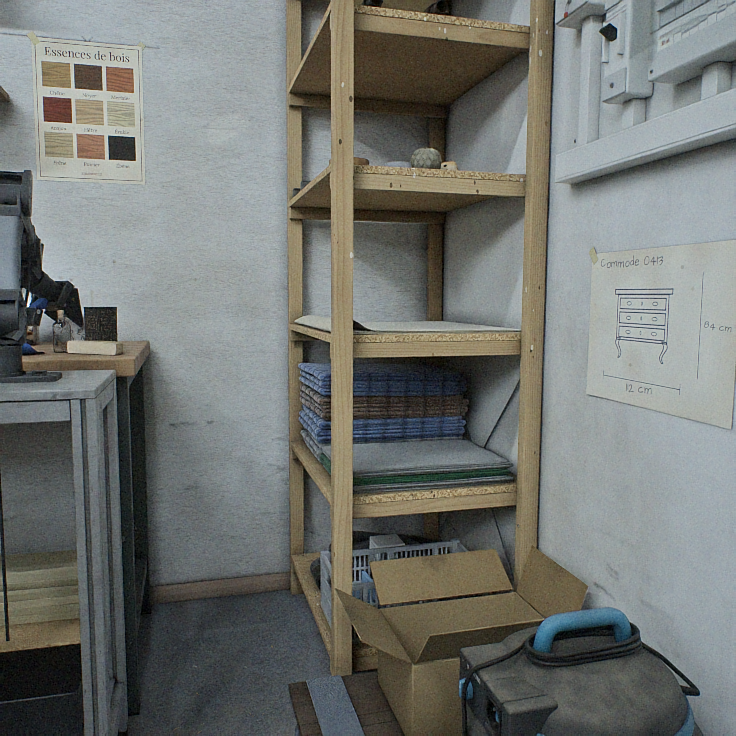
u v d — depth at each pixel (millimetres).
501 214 1817
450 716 1288
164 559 2135
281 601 2157
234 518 2181
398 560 1588
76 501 1142
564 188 1513
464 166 2050
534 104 1538
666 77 1093
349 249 1458
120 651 1454
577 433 1485
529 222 1571
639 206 1265
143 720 1549
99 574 1164
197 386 2107
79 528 1148
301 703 1428
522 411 1625
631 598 1314
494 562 1624
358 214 2109
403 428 1902
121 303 2023
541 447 1638
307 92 2014
